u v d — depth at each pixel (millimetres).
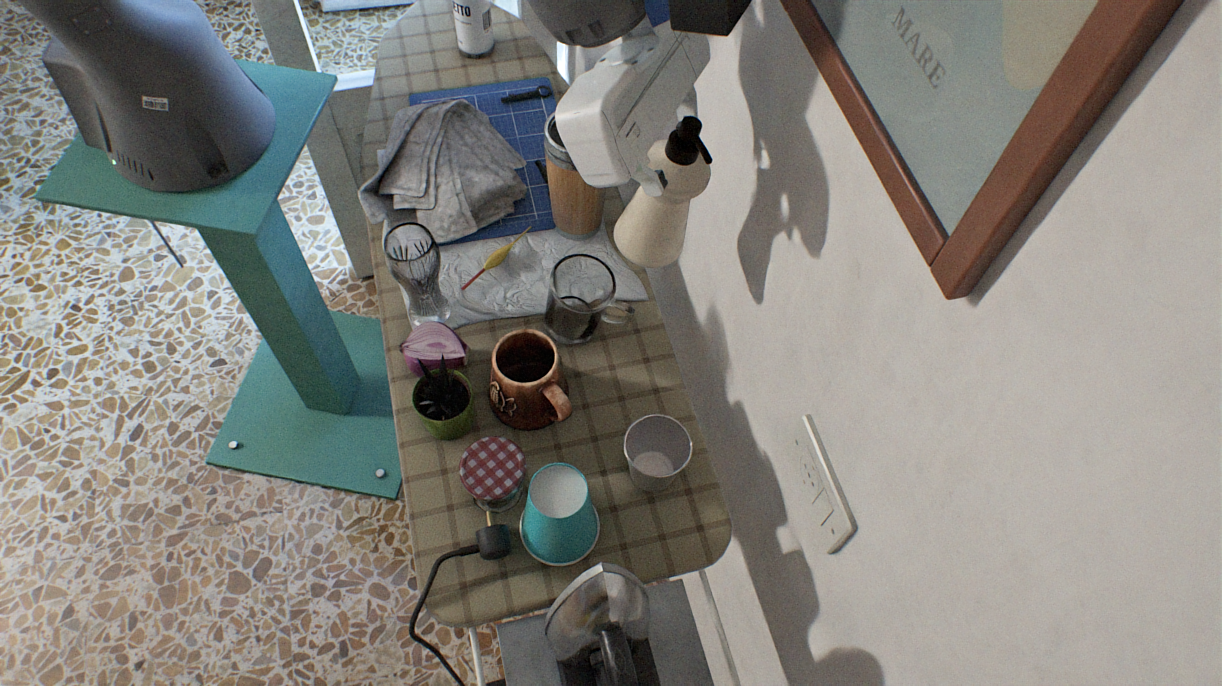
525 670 860
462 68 1306
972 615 573
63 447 1893
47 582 1737
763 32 721
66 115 2425
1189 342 356
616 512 939
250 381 1981
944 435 562
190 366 2011
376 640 1698
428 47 1328
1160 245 361
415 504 936
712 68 863
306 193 2301
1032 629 508
